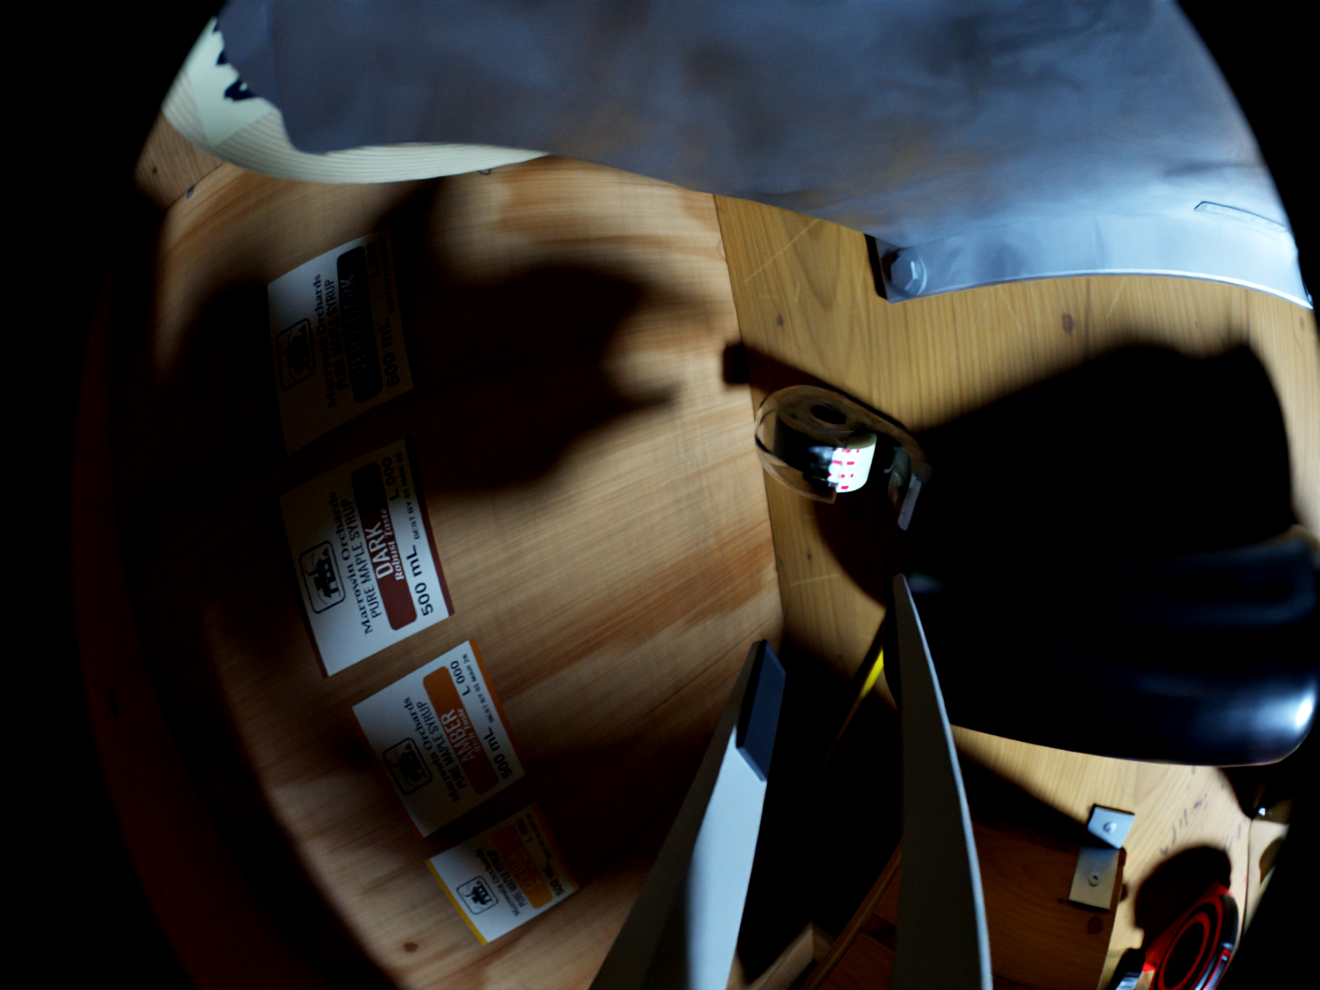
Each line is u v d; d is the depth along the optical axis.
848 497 0.250
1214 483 0.066
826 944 0.426
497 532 0.189
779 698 0.108
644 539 0.245
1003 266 0.131
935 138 0.066
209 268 0.062
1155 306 0.078
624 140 0.059
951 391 0.179
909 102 0.053
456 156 0.058
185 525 0.070
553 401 0.204
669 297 0.245
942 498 0.199
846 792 0.321
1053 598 0.107
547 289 0.195
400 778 0.153
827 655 0.301
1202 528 0.075
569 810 0.218
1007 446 0.162
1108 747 0.081
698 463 0.268
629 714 0.244
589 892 0.227
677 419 0.256
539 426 0.200
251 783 0.090
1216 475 0.064
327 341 0.123
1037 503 0.154
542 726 0.208
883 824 0.292
